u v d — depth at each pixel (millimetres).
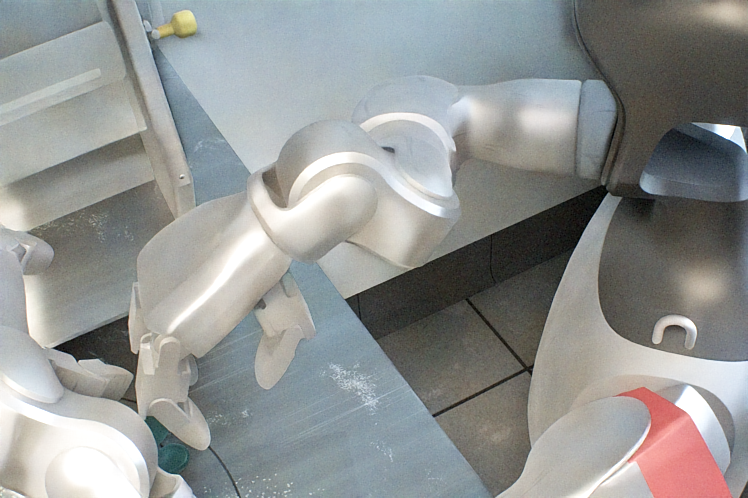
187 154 1157
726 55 391
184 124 1200
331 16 1484
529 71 1773
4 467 406
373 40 1553
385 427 864
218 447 856
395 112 609
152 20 1329
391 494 814
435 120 611
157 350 526
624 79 414
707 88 401
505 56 1720
